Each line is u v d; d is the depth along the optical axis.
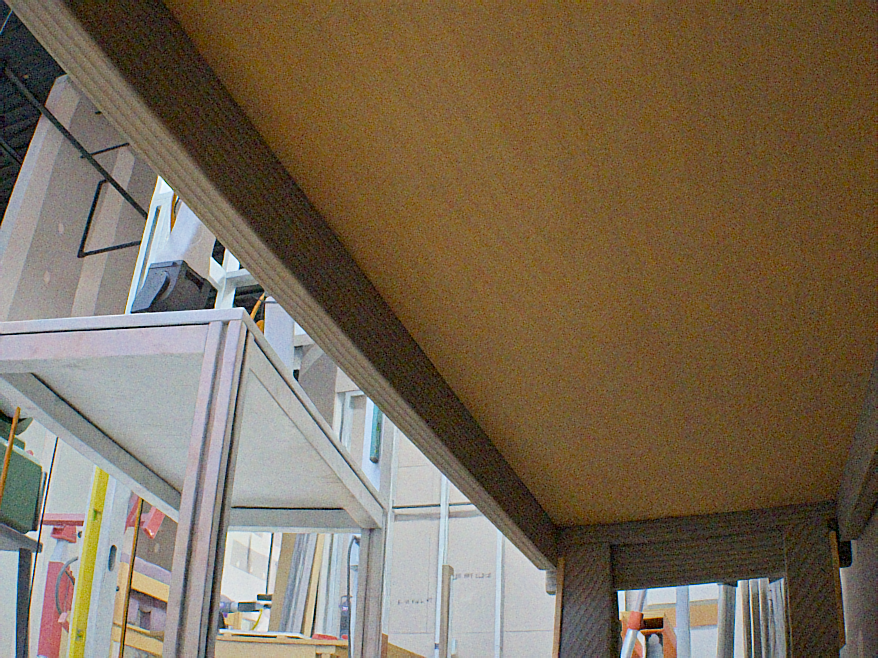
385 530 1.555
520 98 0.686
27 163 6.039
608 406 1.198
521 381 1.139
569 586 1.635
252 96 0.695
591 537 1.691
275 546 14.183
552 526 1.677
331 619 5.909
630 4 0.592
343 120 0.718
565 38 0.626
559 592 1.624
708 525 1.621
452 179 0.781
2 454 1.673
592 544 1.683
